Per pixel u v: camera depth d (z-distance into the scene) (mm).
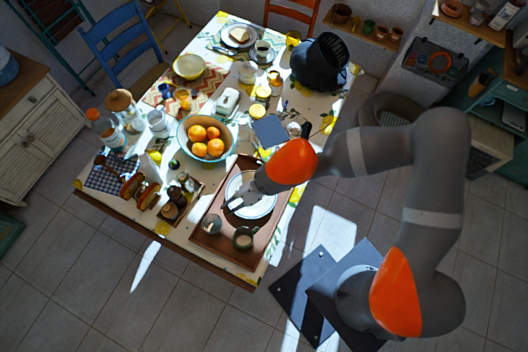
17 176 1585
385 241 1840
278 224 1063
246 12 2460
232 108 1228
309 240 1811
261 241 1026
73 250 1676
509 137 1769
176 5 2442
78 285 1598
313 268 1730
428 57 1811
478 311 1689
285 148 769
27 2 1483
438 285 598
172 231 1024
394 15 1899
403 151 684
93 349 1471
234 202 1054
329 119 1271
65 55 1942
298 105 1290
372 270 934
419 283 583
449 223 582
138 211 1044
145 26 1491
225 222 1045
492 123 1787
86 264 1650
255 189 839
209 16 2393
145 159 946
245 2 2370
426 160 576
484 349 1598
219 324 1578
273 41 1442
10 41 1549
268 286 1681
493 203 2009
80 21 1821
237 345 1540
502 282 1773
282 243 1791
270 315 1616
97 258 1670
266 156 1174
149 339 1517
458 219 588
